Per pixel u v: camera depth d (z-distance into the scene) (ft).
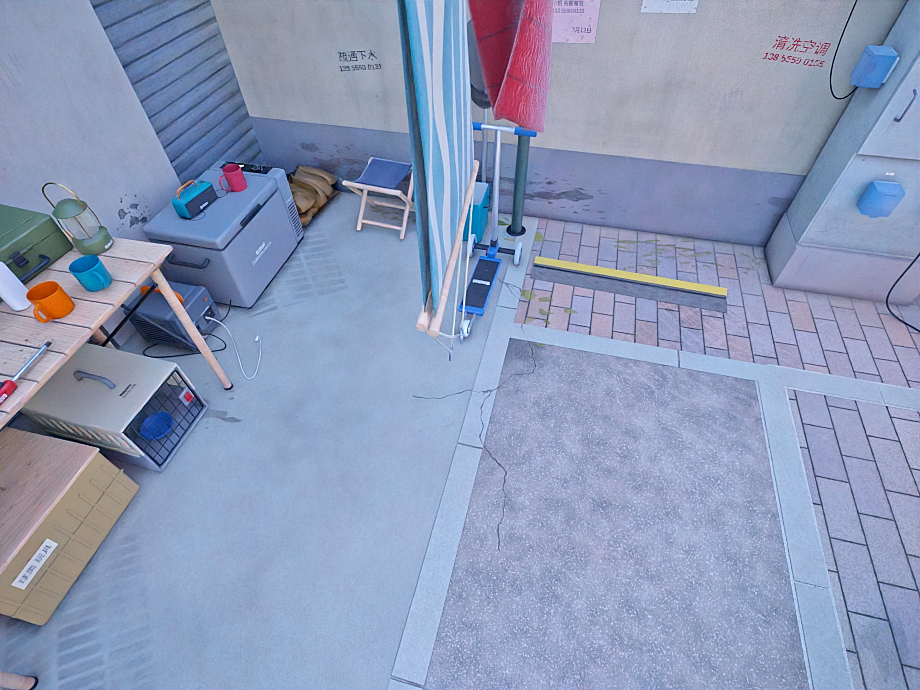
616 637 4.697
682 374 6.747
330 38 7.702
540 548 5.250
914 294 7.363
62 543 4.871
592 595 4.941
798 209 7.474
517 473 5.820
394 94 8.122
